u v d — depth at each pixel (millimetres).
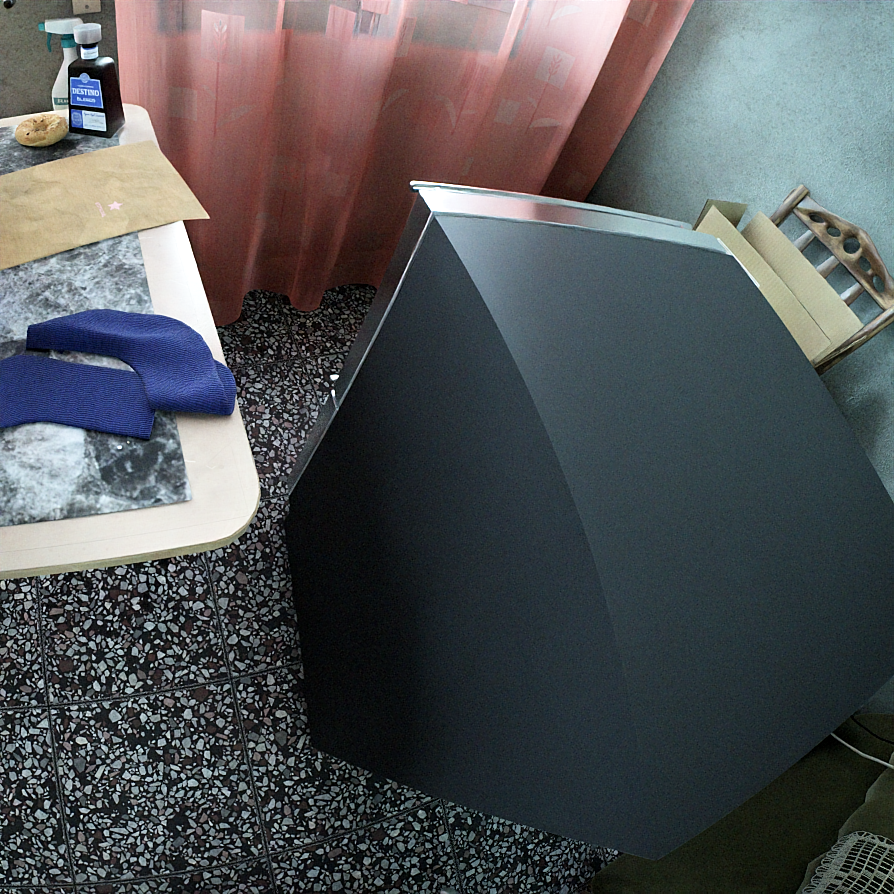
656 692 190
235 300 1385
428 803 753
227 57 817
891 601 171
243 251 1239
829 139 486
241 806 784
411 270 501
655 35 770
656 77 905
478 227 434
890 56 314
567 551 273
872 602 177
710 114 777
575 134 1118
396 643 533
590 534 256
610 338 354
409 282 508
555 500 290
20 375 475
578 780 212
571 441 297
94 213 624
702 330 364
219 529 393
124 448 434
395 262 544
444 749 391
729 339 358
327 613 803
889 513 217
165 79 917
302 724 879
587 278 399
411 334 512
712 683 183
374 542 618
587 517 263
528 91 983
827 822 272
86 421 446
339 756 686
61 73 919
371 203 1298
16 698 911
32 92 1006
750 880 286
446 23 990
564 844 635
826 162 508
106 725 885
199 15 948
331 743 731
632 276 406
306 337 1466
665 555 240
